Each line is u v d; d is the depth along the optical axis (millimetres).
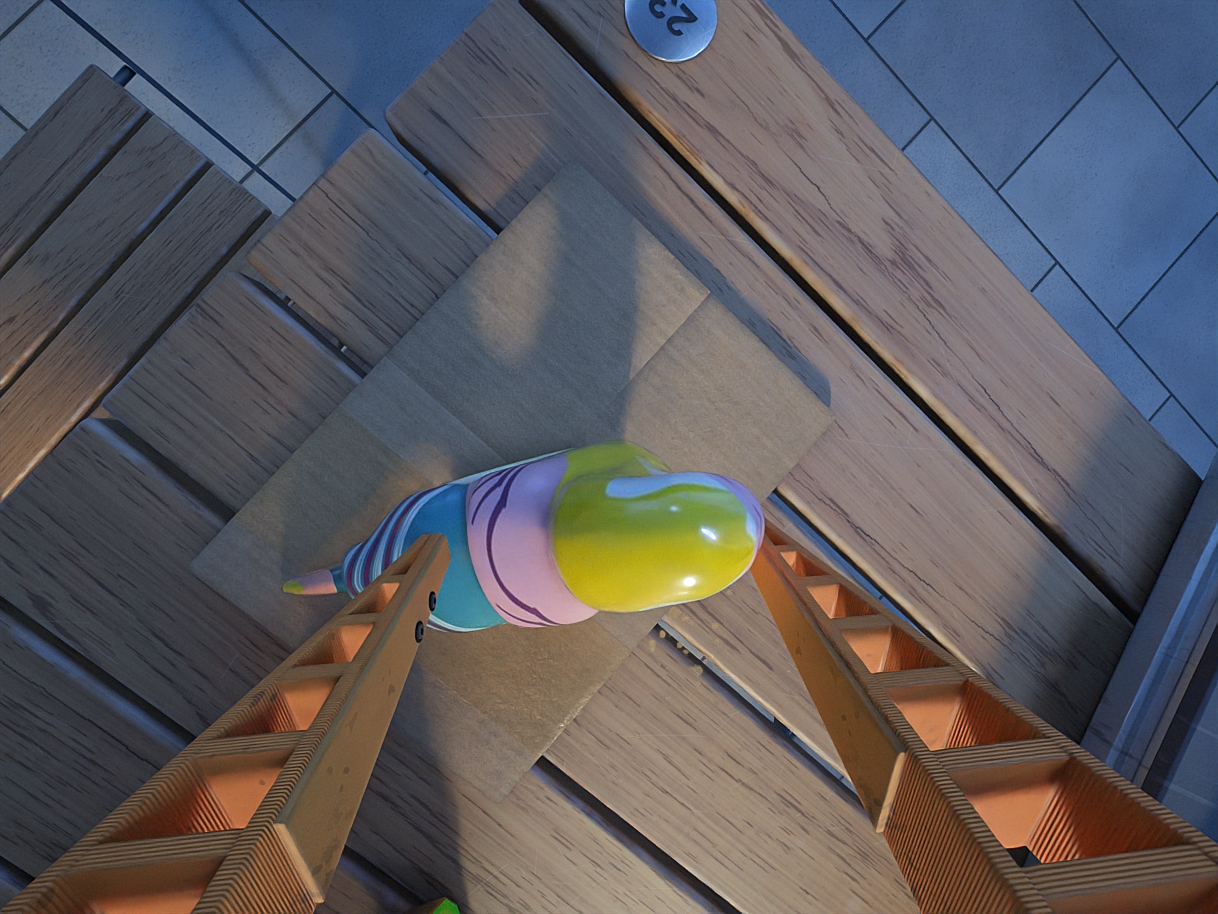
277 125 814
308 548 150
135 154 386
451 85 154
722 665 172
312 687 63
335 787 54
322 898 51
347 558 120
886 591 181
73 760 149
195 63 797
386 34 828
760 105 165
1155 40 995
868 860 181
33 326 383
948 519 179
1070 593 187
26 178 378
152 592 149
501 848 165
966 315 177
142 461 149
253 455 151
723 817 174
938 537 179
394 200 153
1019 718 53
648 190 162
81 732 149
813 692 70
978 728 58
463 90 154
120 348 391
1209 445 1048
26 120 773
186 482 154
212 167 393
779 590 81
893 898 183
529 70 156
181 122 798
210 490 151
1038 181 977
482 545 99
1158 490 189
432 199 154
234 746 53
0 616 146
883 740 53
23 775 147
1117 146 994
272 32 808
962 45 947
